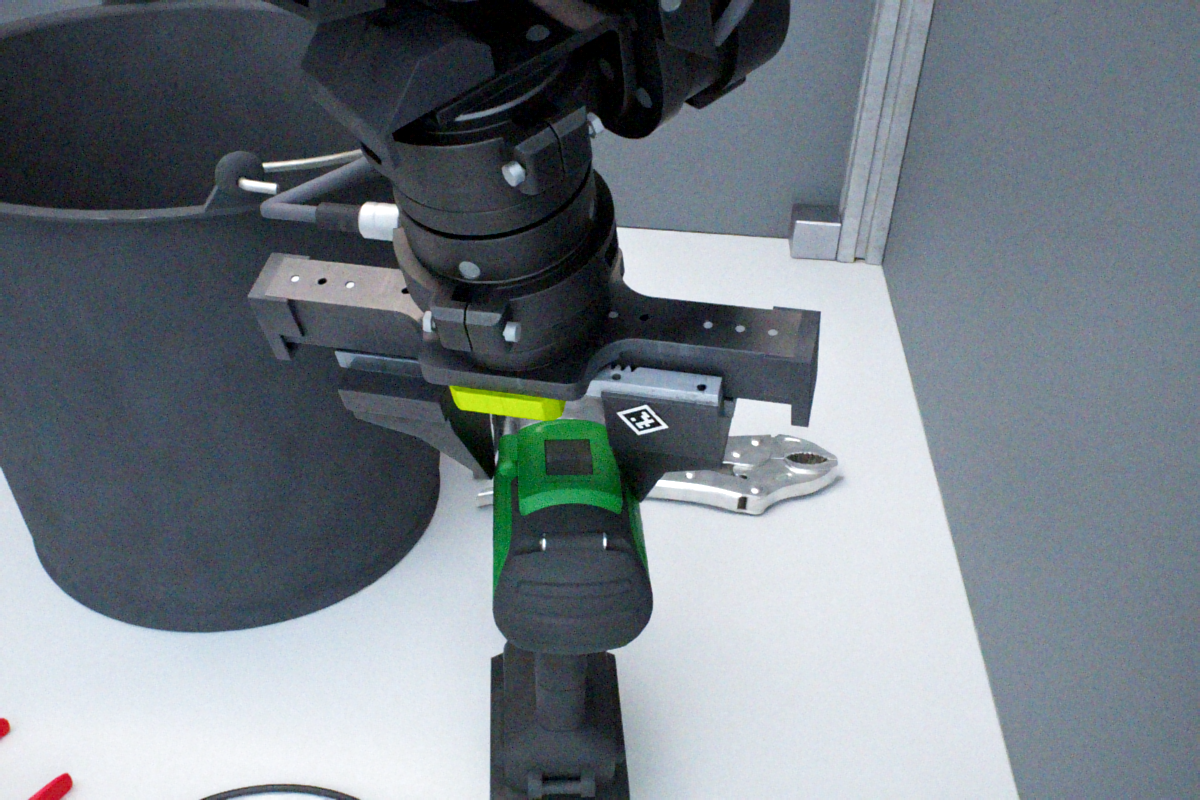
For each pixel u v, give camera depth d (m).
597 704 0.545
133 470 0.589
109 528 0.618
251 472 0.601
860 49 0.984
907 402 0.880
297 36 0.734
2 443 0.619
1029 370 0.634
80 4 1.007
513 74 0.295
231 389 0.567
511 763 0.530
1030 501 0.617
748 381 0.373
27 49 0.687
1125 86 0.532
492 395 0.373
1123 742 0.484
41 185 0.720
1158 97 0.496
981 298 0.734
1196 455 0.439
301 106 0.758
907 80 0.955
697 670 0.659
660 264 1.036
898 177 1.002
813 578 0.723
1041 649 0.585
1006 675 0.635
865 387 0.894
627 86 0.323
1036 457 0.613
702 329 0.370
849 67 0.993
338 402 0.605
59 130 0.719
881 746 0.622
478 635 0.674
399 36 0.284
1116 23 0.548
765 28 0.331
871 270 1.043
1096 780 0.508
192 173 0.777
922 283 0.894
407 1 0.292
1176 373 0.461
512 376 0.366
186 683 0.637
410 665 0.654
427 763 0.602
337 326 0.403
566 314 0.347
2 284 0.531
